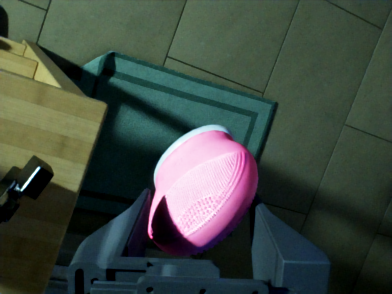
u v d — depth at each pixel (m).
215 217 0.251
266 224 0.240
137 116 1.266
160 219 0.272
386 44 1.504
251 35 1.333
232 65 1.335
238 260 1.503
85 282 0.200
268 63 1.373
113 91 1.227
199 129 0.316
